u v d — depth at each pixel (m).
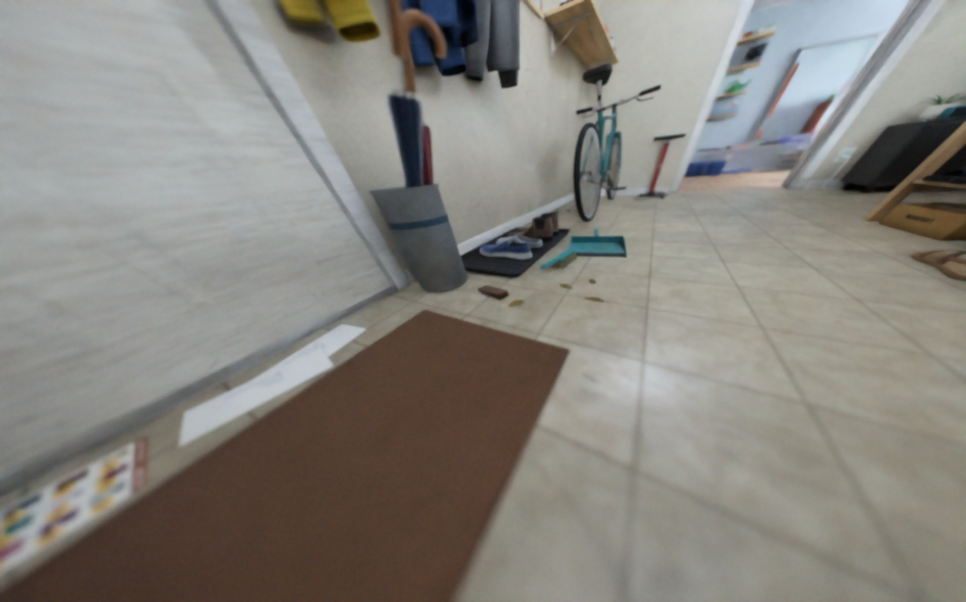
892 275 0.648
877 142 1.551
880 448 0.296
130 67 0.334
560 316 0.612
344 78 0.550
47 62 0.290
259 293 0.521
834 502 0.256
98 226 0.345
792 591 0.207
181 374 0.454
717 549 0.233
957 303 0.523
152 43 0.344
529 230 1.198
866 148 1.634
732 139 3.629
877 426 0.318
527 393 0.407
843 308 0.542
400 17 0.359
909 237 0.867
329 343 0.595
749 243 0.953
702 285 0.690
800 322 0.513
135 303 0.389
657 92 1.897
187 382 0.464
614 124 1.758
